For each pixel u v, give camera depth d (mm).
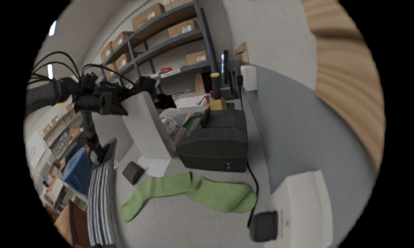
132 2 616
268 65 187
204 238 137
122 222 156
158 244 119
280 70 137
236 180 253
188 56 956
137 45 1166
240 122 244
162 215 196
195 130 266
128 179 294
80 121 2168
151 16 661
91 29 598
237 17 307
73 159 603
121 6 612
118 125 1815
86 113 269
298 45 65
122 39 837
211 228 158
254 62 301
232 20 463
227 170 270
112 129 1642
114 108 262
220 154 233
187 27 766
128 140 2056
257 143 341
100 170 310
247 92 611
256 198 186
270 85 204
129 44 869
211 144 220
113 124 1680
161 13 650
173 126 566
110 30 934
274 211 66
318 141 64
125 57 1022
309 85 72
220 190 216
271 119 228
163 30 1030
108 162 354
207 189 243
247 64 435
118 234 111
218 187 228
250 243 103
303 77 79
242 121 249
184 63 1314
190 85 1501
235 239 122
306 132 88
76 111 156
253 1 102
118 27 926
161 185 271
